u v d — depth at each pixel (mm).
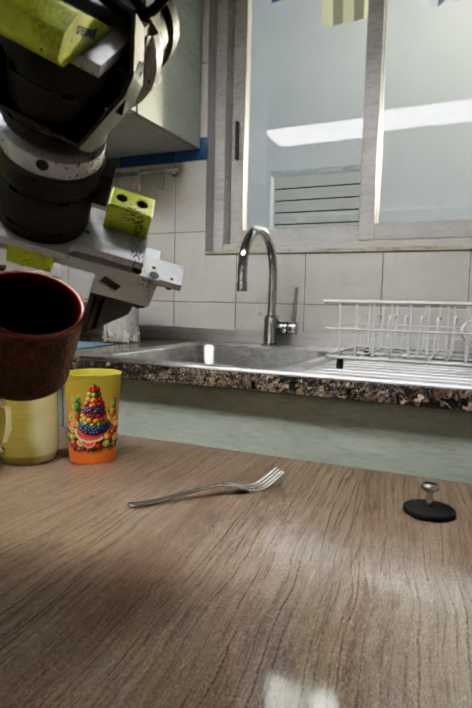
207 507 601
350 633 376
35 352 377
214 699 310
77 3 269
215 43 1542
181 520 564
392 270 1348
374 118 1389
